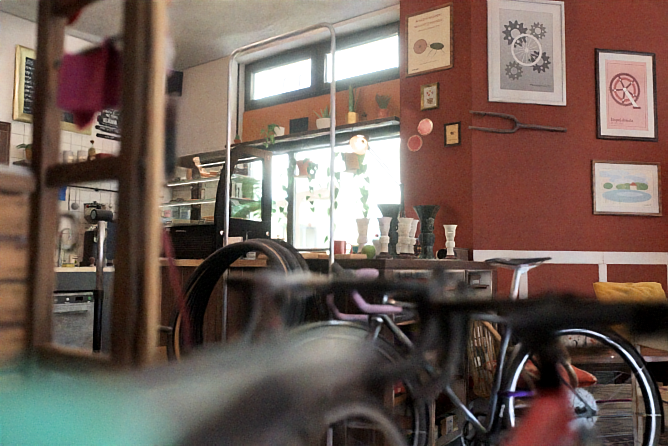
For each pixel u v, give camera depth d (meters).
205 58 5.539
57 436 0.131
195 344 2.568
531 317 0.555
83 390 0.180
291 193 5.120
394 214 2.933
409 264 2.442
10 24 4.581
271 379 0.244
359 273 1.892
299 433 0.251
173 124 1.112
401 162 4.192
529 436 0.575
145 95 1.050
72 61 1.188
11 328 1.136
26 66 4.666
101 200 5.188
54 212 1.250
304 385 0.262
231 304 2.848
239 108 5.510
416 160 4.118
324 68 4.964
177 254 3.265
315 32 4.835
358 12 4.504
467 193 3.867
